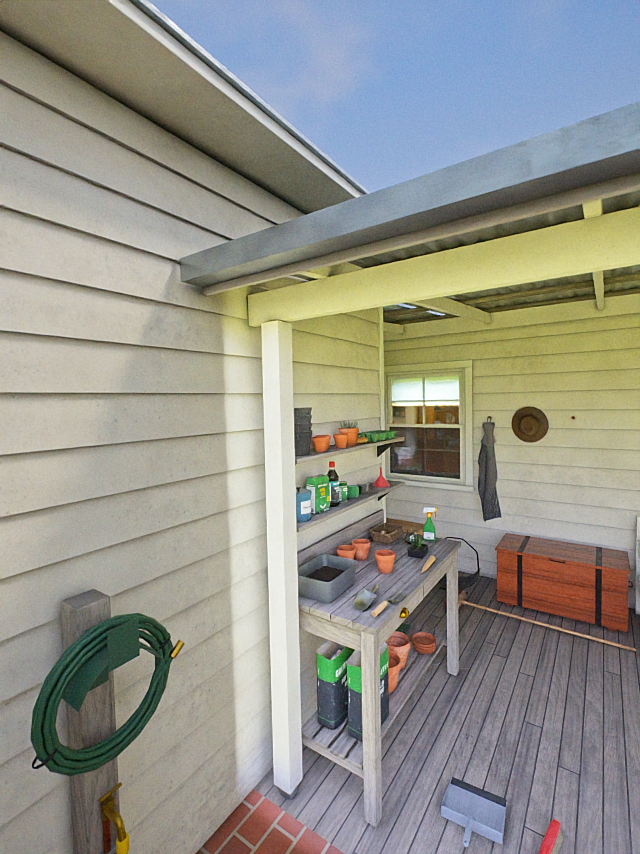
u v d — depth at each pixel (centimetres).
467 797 188.0
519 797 187.9
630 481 348.4
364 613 182.8
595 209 108.0
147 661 149.7
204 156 170.4
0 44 112.6
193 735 168.0
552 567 338.4
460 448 428.6
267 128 157.8
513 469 400.3
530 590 348.7
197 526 168.9
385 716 203.0
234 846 169.8
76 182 129.5
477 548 423.5
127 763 143.9
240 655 189.8
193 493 166.7
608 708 239.9
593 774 198.4
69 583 128.0
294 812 183.3
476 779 197.2
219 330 177.3
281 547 181.5
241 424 187.4
